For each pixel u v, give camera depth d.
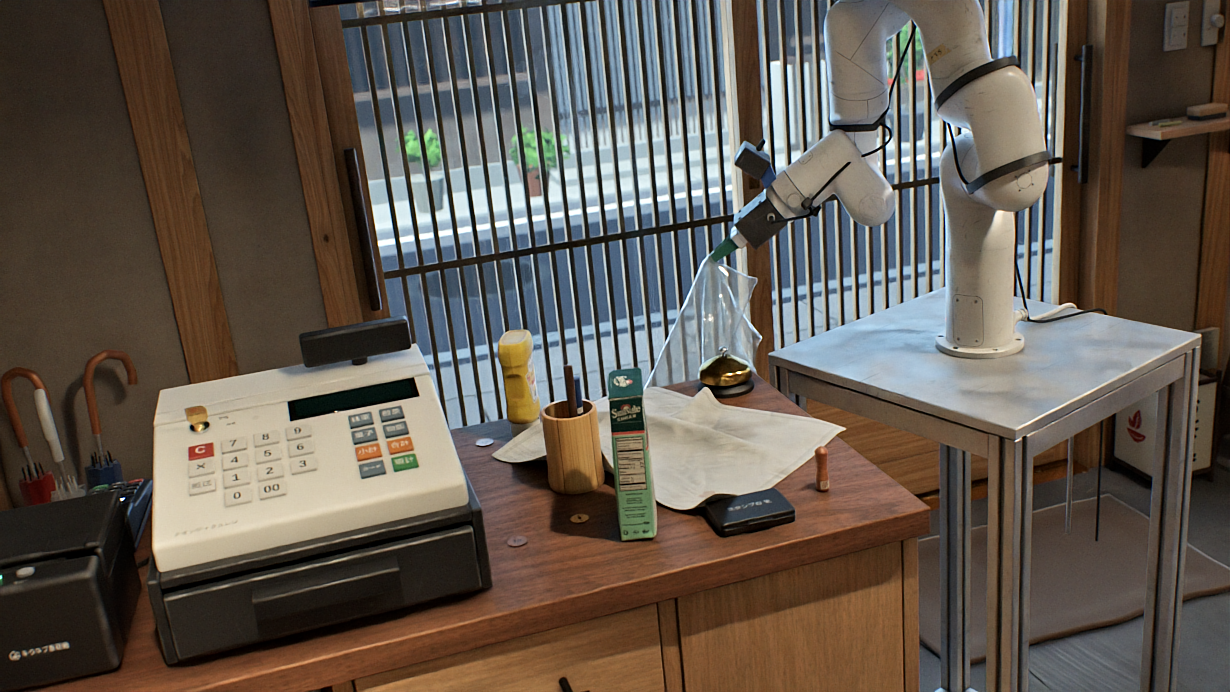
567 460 1.418
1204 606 2.653
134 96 2.308
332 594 1.131
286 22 2.355
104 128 2.315
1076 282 3.224
